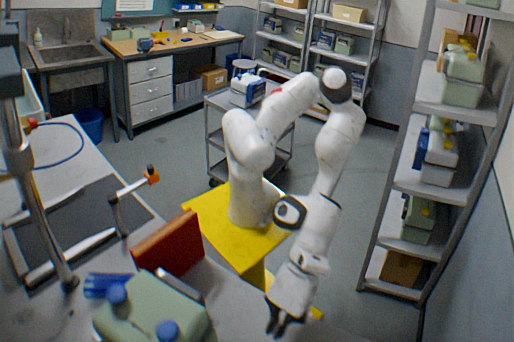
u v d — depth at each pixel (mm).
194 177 1548
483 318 404
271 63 3255
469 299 529
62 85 1114
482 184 893
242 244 541
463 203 877
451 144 977
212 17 3174
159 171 1451
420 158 1000
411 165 1113
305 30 2964
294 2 3095
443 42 1425
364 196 1854
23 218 265
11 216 255
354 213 1642
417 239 979
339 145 636
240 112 706
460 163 1162
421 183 983
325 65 3124
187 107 2278
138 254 294
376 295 979
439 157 970
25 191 201
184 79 2621
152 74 1858
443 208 1253
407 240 999
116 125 1518
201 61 3059
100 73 1420
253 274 636
